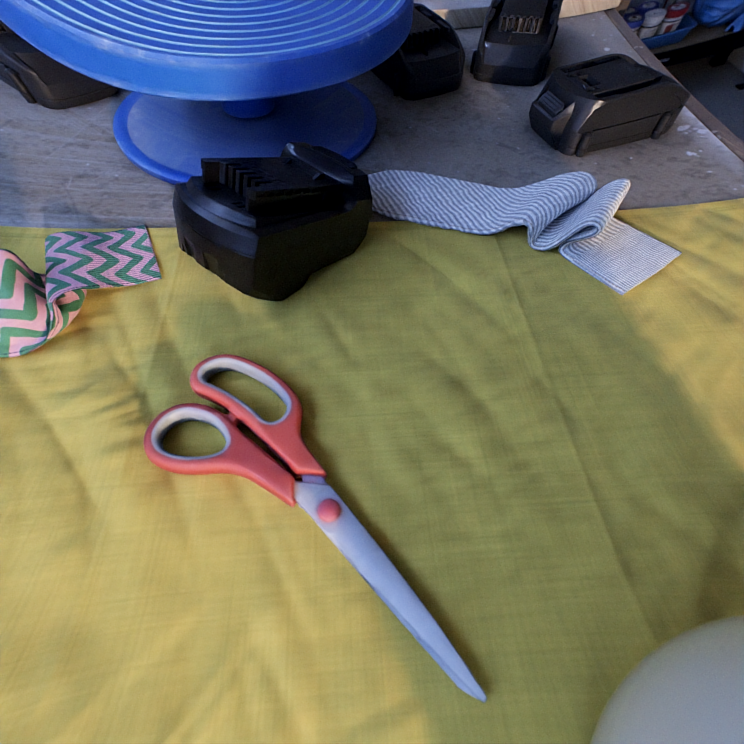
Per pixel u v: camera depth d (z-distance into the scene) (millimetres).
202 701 186
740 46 2335
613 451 253
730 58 2625
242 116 439
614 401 272
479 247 355
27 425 258
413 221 370
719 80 2536
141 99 471
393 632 200
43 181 395
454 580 212
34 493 235
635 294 326
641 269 334
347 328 304
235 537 222
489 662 194
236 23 328
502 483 240
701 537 227
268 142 429
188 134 434
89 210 375
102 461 245
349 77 335
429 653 191
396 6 353
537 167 424
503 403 270
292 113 460
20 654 198
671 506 235
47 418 261
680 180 409
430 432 258
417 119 476
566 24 608
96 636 199
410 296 323
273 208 283
